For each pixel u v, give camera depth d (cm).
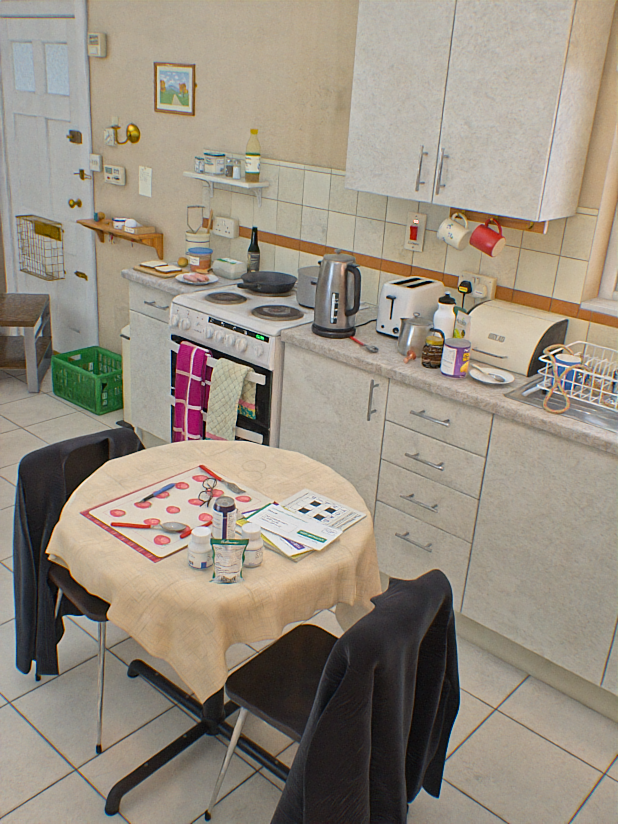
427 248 315.4
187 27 375.6
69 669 257.9
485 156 258.2
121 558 180.3
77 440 233.9
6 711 239.5
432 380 257.9
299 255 362.3
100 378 437.6
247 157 355.1
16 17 472.9
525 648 267.2
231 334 311.0
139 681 254.6
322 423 298.1
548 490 240.9
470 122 258.9
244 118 365.3
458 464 260.9
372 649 158.7
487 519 258.4
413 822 212.1
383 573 303.0
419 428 268.1
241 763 226.8
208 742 233.2
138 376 391.2
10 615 281.0
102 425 434.0
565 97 242.1
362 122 286.9
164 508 201.6
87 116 440.6
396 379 266.8
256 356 304.5
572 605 244.9
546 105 241.0
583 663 247.3
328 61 326.6
